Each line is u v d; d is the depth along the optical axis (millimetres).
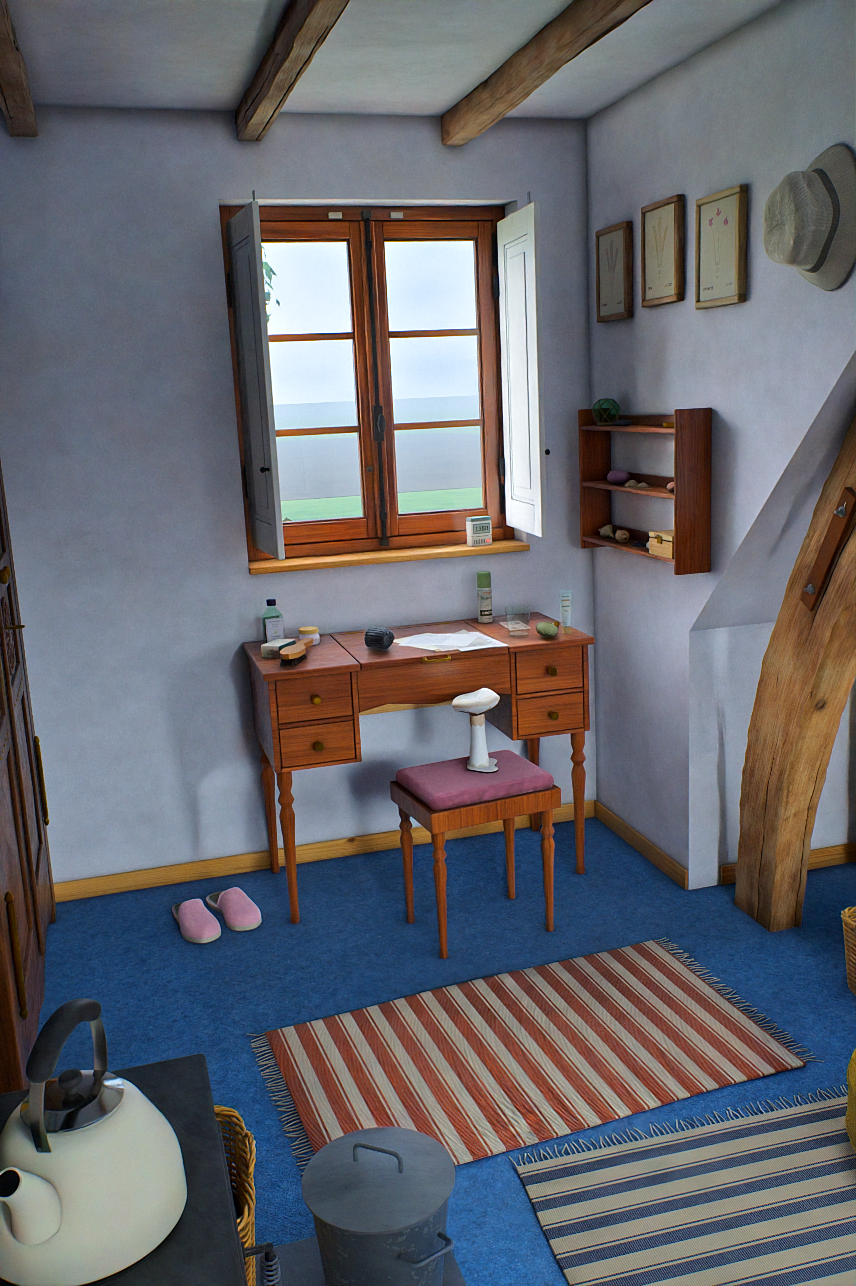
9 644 2804
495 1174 2148
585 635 3299
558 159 3439
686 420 2891
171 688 3405
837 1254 1911
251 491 3374
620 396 3404
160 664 3382
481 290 3558
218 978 2924
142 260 3157
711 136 2786
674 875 3360
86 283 3127
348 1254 1707
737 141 2681
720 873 3321
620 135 3239
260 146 3189
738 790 3291
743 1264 1897
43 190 3054
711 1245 1942
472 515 3690
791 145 2484
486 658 3204
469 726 3709
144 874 3478
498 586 3645
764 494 2719
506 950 2999
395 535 3630
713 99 2761
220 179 3175
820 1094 2344
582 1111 2310
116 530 3273
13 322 3093
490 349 3603
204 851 3531
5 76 2518
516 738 3278
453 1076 2447
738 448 2808
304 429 3494
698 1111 2306
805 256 2328
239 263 3164
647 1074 2423
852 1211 2006
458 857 3611
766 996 2721
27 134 3000
